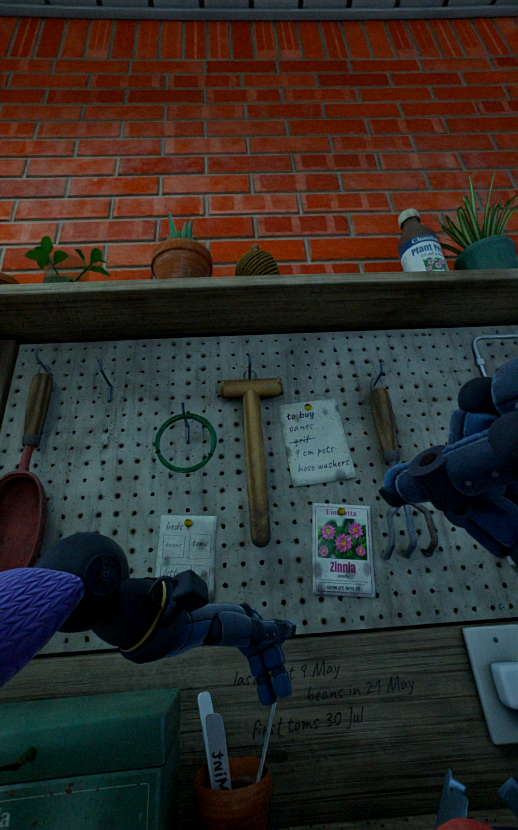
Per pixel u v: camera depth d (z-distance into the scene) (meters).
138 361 0.647
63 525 0.534
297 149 0.954
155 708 0.352
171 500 0.553
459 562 0.527
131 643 0.302
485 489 0.130
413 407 0.625
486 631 0.476
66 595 0.260
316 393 0.631
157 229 0.832
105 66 1.085
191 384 0.631
